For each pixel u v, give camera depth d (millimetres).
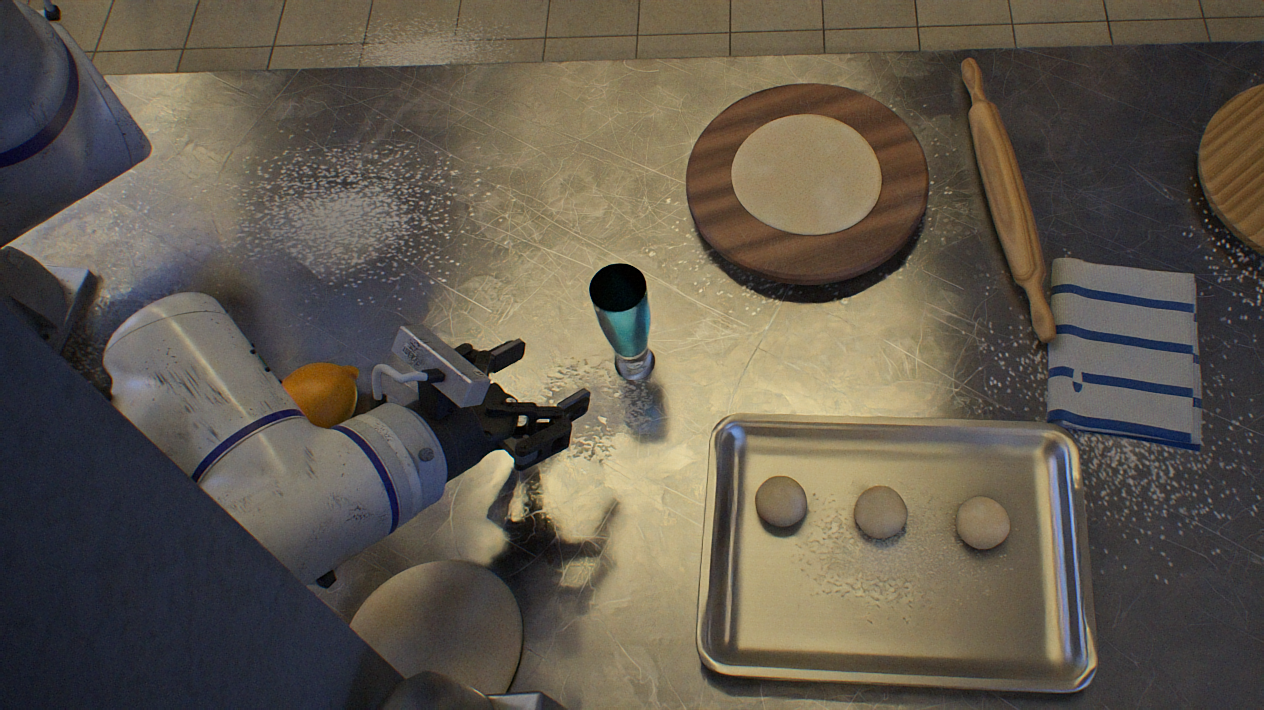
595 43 2623
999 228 1310
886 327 1286
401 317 1323
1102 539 1155
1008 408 1230
